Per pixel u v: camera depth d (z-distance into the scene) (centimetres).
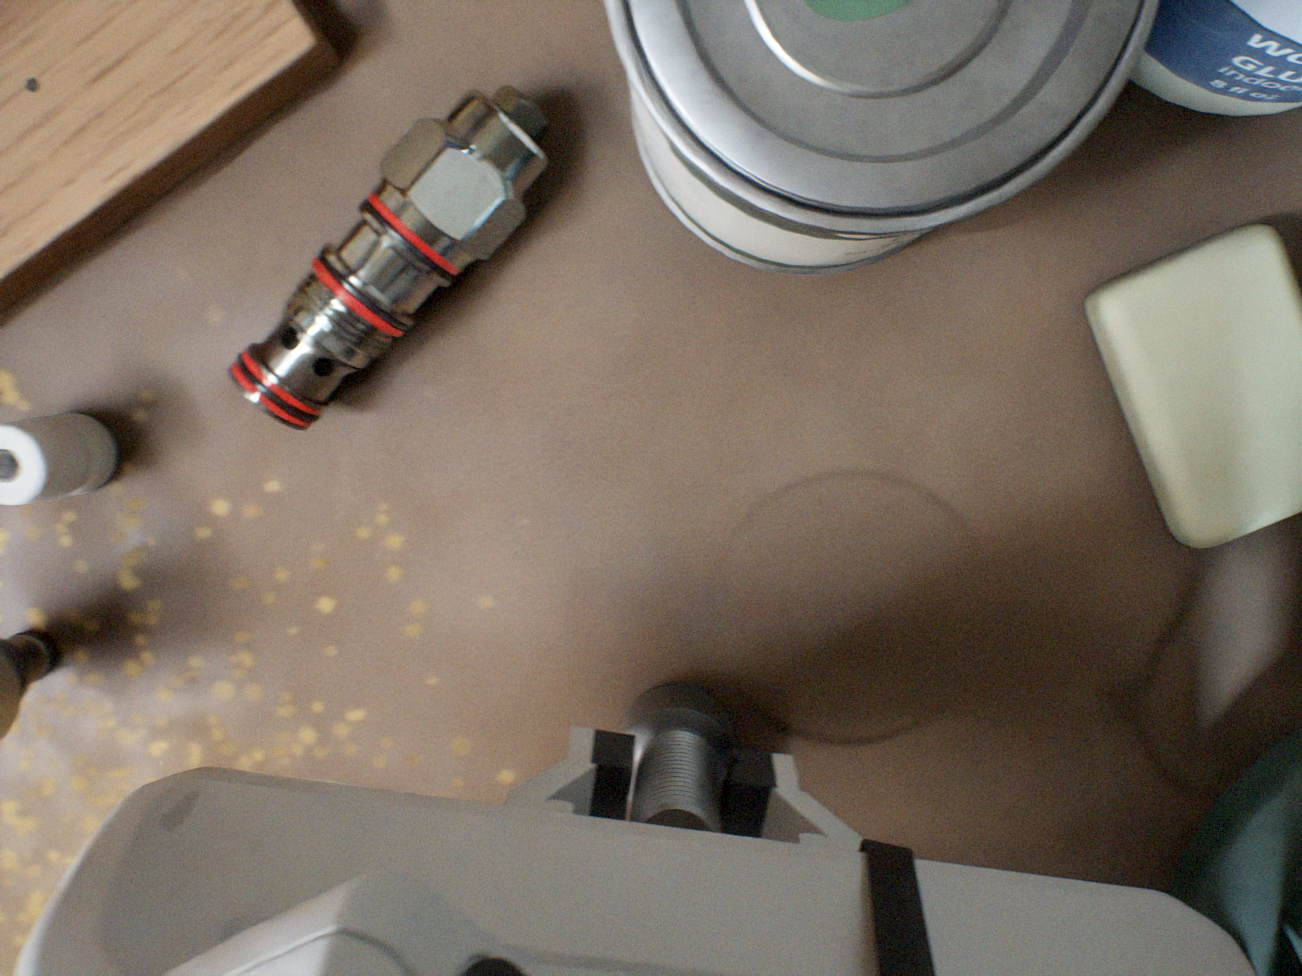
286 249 27.9
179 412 28.6
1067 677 29.1
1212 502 26.5
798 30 17.7
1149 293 25.9
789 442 28.4
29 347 28.4
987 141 17.4
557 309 28.0
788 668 29.3
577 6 26.9
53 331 28.4
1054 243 27.5
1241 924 28.3
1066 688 29.2
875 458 28.4
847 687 29.3
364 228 25.4
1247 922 28.2
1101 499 28.4
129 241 28.0
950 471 28.4
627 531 28.8
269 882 17.7
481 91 25.3
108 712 29.9
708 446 28.4
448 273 26.0
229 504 28.9
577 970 17.3
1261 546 28.5
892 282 27.7
